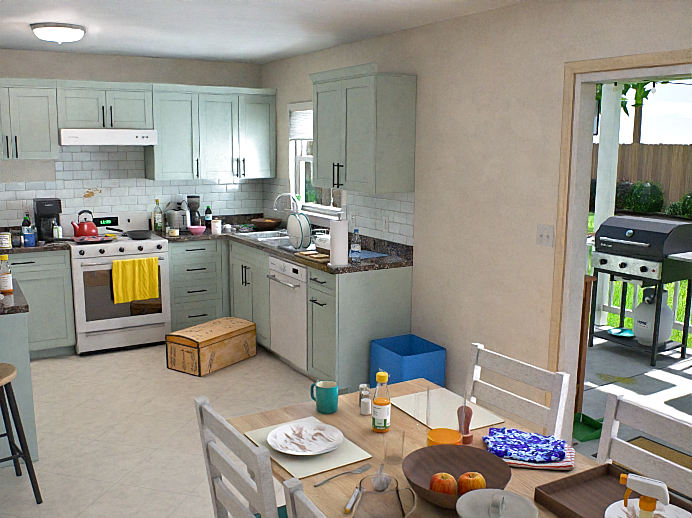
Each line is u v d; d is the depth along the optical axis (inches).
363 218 196.61
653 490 51.21
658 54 110.83
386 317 175.55
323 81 184.28
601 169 241.86
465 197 157.34
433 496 64.72
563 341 135.20
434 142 165.52
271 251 195.26
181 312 223.37
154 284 211.07
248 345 206.97
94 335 205.44
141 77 227.38
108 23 163.37
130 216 229.46
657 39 111.30
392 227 184.11
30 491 125.43
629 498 68.54
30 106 199.35
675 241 197.53
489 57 146.45
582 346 160.53
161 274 214.67
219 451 76.71
